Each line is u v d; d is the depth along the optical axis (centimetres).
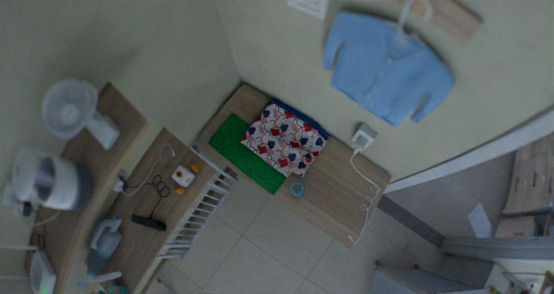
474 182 171.9
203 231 164.1
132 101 60.5
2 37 11.6
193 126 101.6
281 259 158.2
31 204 29.6
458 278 120.3
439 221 163.0
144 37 50.7
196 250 159.4
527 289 81.3
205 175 76.4
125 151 41.6
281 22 59.9
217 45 82.3
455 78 38.8
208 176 76.3
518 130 32.5
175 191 74.7
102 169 40.4
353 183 100.2
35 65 24.0
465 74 36.0
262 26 66.5
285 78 88.4
